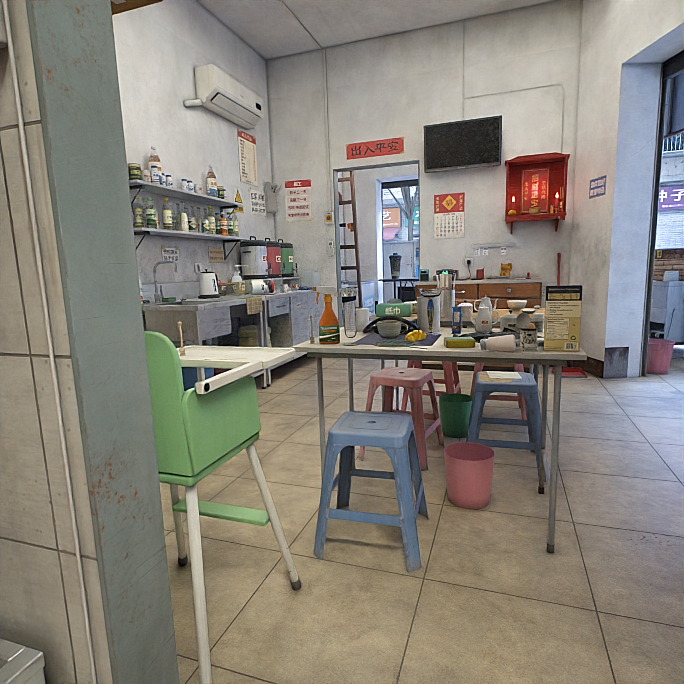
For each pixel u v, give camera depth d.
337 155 5.040
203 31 4.077
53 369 0.633
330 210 5.150
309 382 4.235
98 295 0.653
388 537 1.762
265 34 4.576
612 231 3.818
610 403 3.312
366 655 1.228
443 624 1.325
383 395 2.687
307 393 3.860
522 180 4.460
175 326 3.242
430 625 1.323
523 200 4.485
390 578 1.529
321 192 5.166
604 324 3.965
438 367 4.572
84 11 0.621
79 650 0.727
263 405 3.557
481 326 1.978
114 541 0.690
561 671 1.160
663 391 3.564
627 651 1.213
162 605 0.792
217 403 1.140
